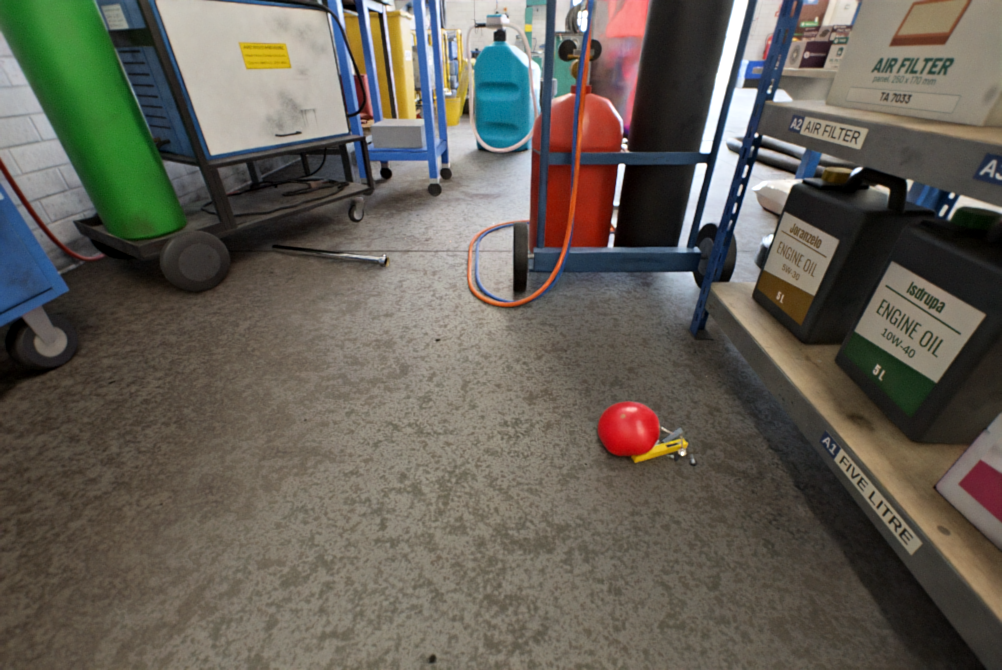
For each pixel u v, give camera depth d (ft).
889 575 1.851
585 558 1.921
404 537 2.010
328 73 4.958
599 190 3.853
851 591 1.797
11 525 2.072
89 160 3.631
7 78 4.020
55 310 3.856
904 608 1.740
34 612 1.745
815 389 2.202
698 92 3.390
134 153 3.777
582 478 2.286
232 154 4.316
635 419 2.300
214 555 1.941
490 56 9.298
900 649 1.620
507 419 2.663
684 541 1.986
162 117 4.186
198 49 3.828
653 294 4.057
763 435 2.539
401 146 6.737
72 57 3.301
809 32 6.146
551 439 2.521
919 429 1.851
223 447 2.482
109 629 1.691
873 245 2.189
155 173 3.969
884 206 2.164
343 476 2.305
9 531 2.046
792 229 2.585
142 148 3.830
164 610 1.748
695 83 3.348
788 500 2.167
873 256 2.222
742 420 2.645
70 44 3.271
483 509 2.132
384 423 2.639
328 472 2.328
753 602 1.762
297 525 2.064
